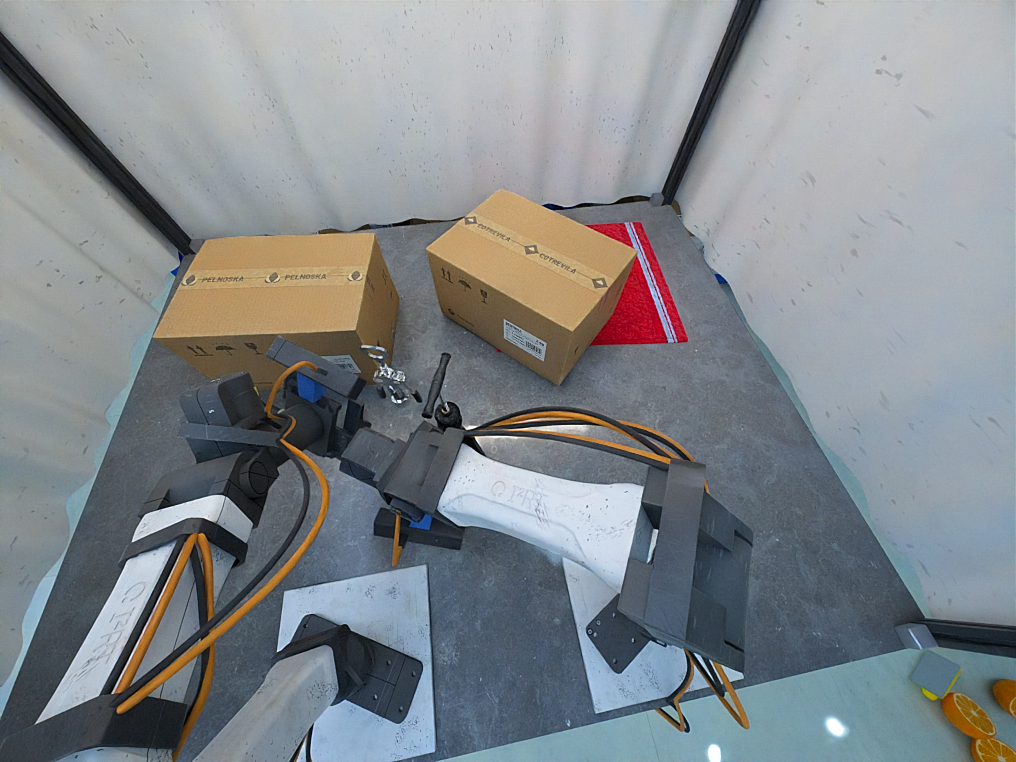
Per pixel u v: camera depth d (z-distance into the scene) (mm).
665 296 911
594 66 799
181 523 279
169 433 722
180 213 917
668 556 209
